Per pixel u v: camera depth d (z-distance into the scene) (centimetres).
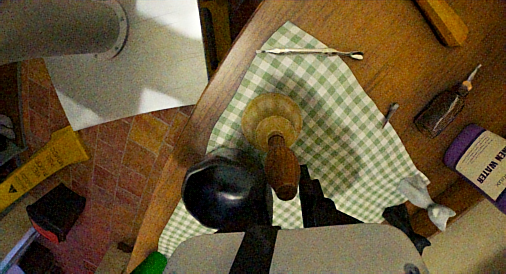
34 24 10.1
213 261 6.4
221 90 21.0
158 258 42.4
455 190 26.7
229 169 26.8
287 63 18.6
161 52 27.8
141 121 107.9
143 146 119.7
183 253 7.1
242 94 21.0
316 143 24.7
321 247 5.7
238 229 9.4
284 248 6.1
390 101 20.1
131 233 186.0
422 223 30.9
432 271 26.9
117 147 119.6
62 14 12.6
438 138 22.4
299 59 18.2
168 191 31.5
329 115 22.2
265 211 11.3
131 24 24.0
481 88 15.8
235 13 70.7
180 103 34.3
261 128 18.4
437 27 12.1
